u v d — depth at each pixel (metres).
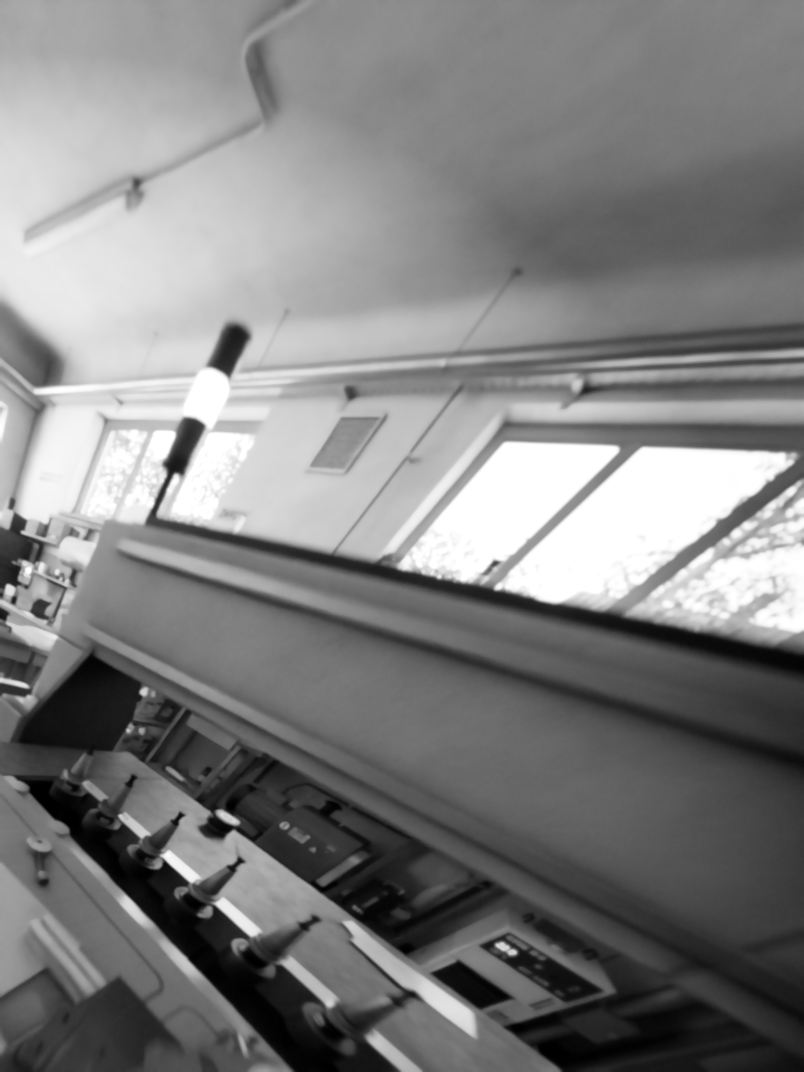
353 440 2.444
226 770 3.365
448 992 0.703
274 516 2.837
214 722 0.690
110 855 0.939
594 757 0.391
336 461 2.523
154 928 0.543
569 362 1.726
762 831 0.331
